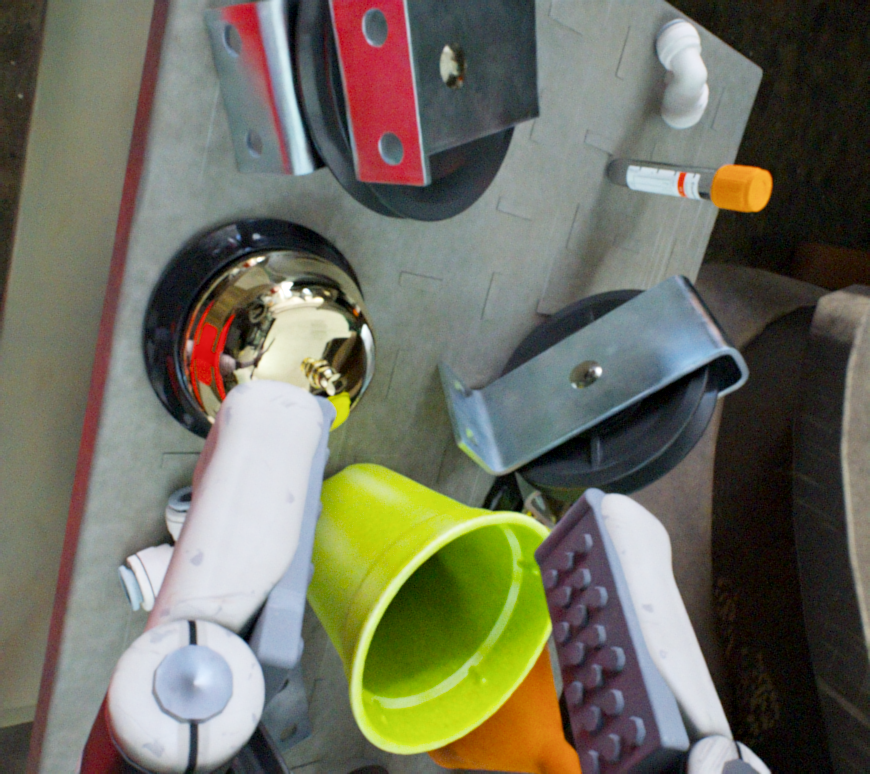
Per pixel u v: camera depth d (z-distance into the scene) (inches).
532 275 13.64
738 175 11.65
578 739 3.51
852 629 15.75
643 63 13.65
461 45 9.53
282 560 2.76
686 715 3.19
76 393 20.13
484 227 12.61
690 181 12.35
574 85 12.82
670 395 11.60
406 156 7.89
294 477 3.08
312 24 8.44
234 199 9.90
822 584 16.60
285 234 10.12
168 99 9.03
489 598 12.13
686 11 41.85
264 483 2.99
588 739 3.44
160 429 10.29
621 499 4.07
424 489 11.56
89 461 9.98
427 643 12.15
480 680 11.58
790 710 19.11
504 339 13.73
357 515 10.92
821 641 16.26
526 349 13.80
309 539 2.93
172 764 2.11
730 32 44.65
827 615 16.31
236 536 2.77
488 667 11.71
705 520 23.81
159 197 9.32
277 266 9.37
